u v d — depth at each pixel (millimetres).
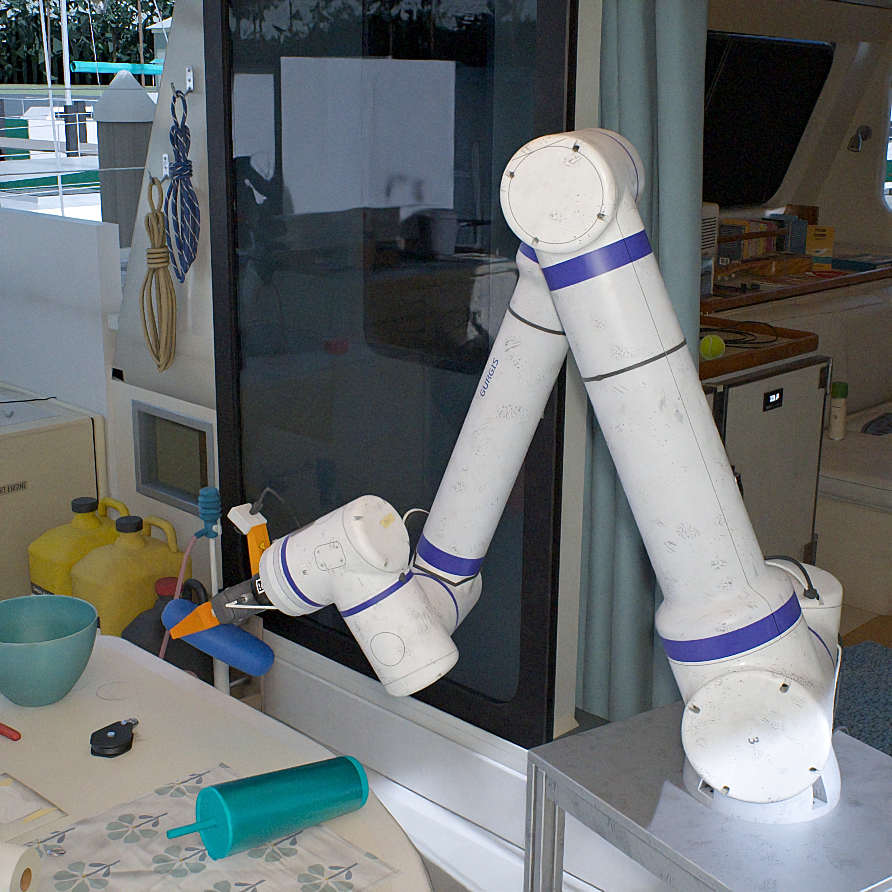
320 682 3273
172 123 3384
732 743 1425
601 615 2967
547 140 1332
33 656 1849
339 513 1576
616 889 2691
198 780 1726
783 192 5831
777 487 3569
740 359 3360
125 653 2106
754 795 1432
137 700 1947
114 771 1746
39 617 2015
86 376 3877
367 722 3169
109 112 4897
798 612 1441
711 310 4476
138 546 3370
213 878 1514
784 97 5441
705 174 5355
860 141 5715
